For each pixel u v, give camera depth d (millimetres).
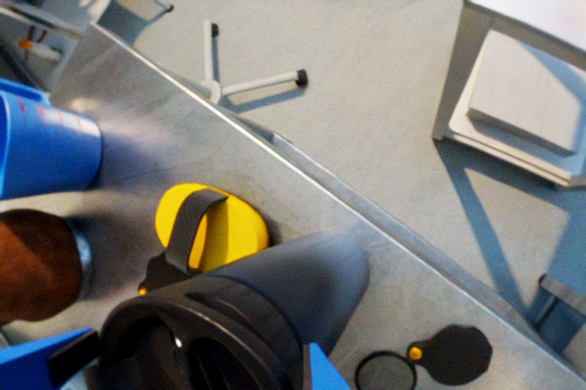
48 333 434
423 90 1172
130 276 393
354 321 333
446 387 310
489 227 1115
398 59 1192
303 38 1271
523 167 975
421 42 1174
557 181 941
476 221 1126
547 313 907
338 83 1239
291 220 349
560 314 1042
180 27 1396
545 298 1059
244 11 1329
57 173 343
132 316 114
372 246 331
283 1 1292
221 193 337
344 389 78
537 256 1072
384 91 1202
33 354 80
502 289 1098
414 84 1179
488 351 296
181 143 378
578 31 287
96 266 406
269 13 1304
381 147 1202
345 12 1237
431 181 1163
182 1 1400
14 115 277
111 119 404
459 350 302
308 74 1264
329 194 341
